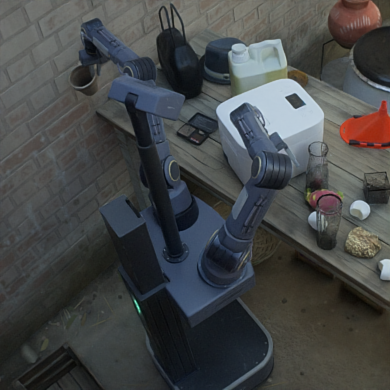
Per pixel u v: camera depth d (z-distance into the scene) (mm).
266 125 1986
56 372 2765
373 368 2649
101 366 2831
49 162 2502
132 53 1946
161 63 2489
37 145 2400
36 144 2394
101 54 2104
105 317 3002
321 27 3640
